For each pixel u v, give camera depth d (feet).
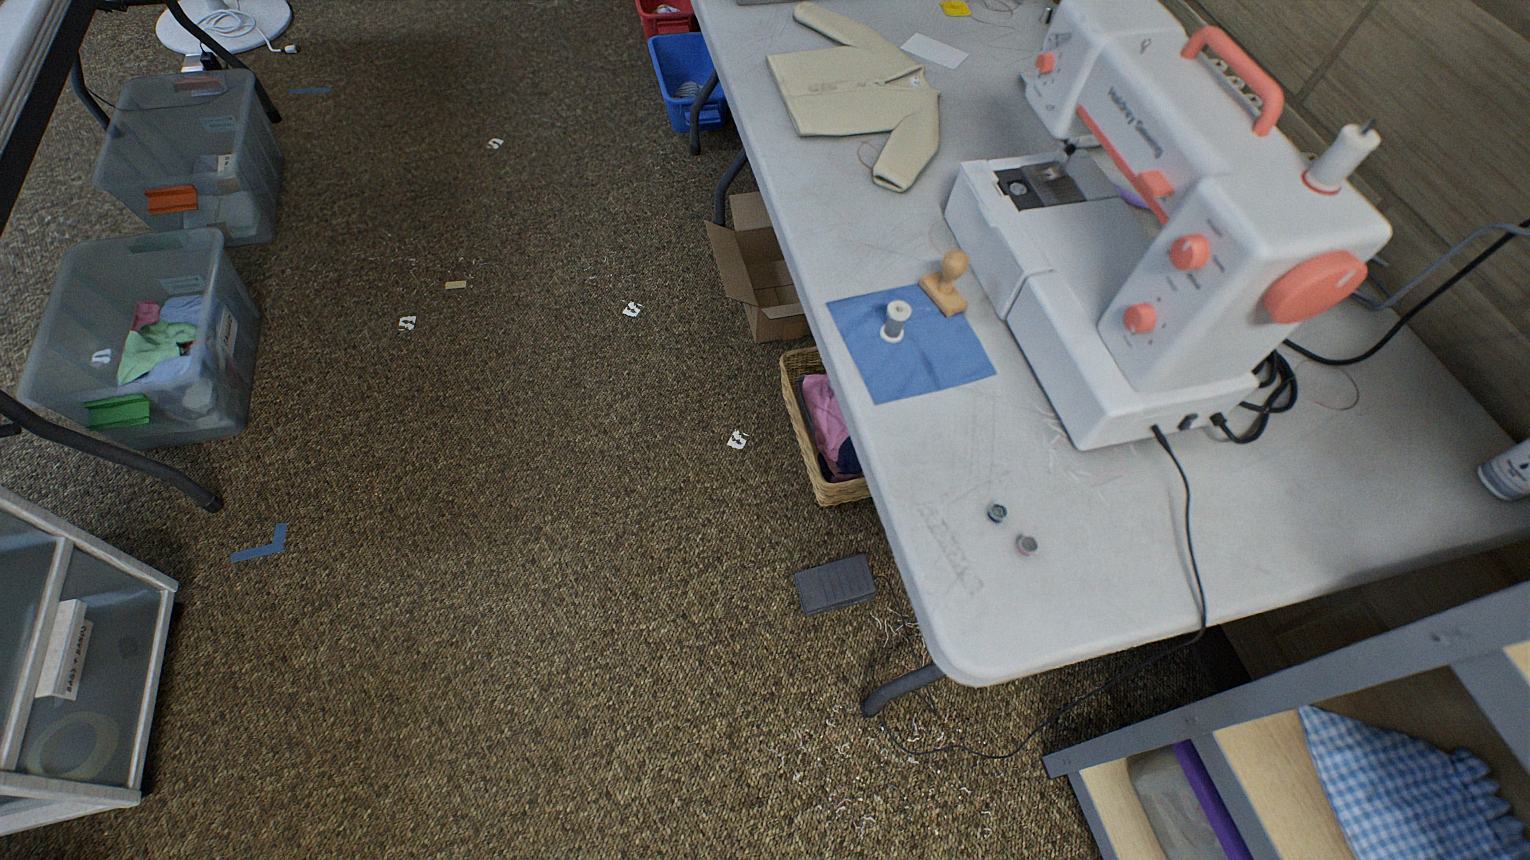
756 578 4.771
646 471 5.148
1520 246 2.650
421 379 5.451
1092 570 2.319
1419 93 2.876
